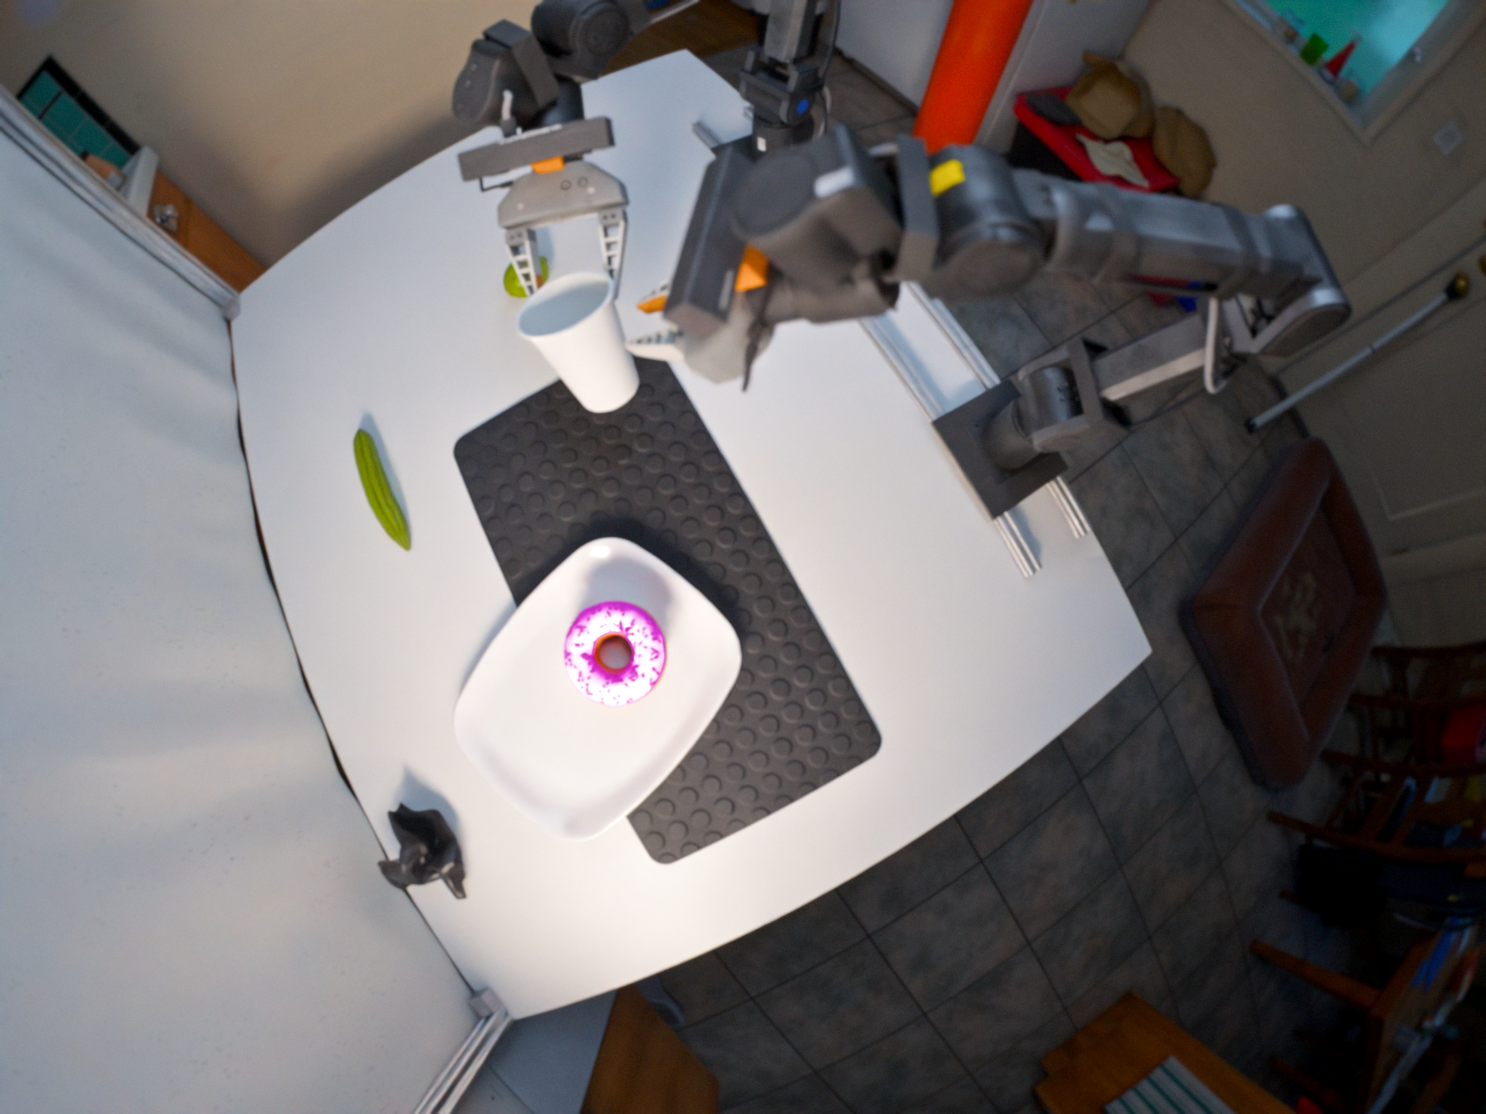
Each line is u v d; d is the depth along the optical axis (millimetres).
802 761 581
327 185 1116
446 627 615
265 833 408
